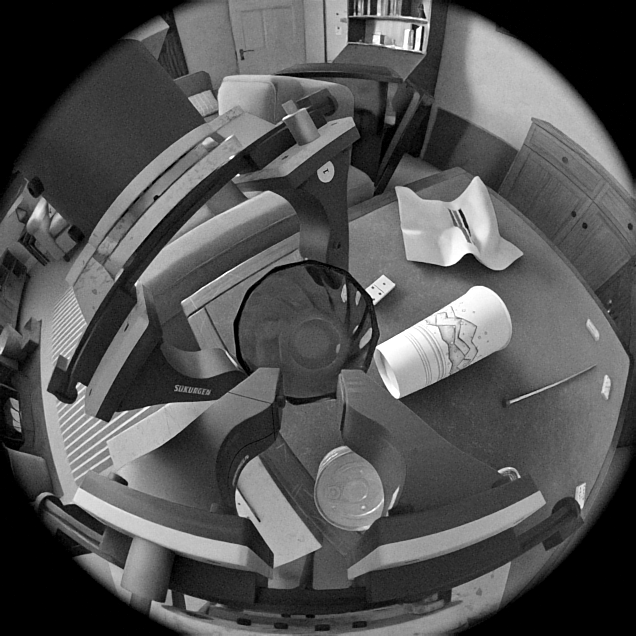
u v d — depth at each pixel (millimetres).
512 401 257
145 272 472
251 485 416
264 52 1568
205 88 1472
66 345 1062
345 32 1697
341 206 107
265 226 535
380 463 74
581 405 239
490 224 352
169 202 53
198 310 342
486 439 244
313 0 1101
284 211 546
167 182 53
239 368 110
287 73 718
